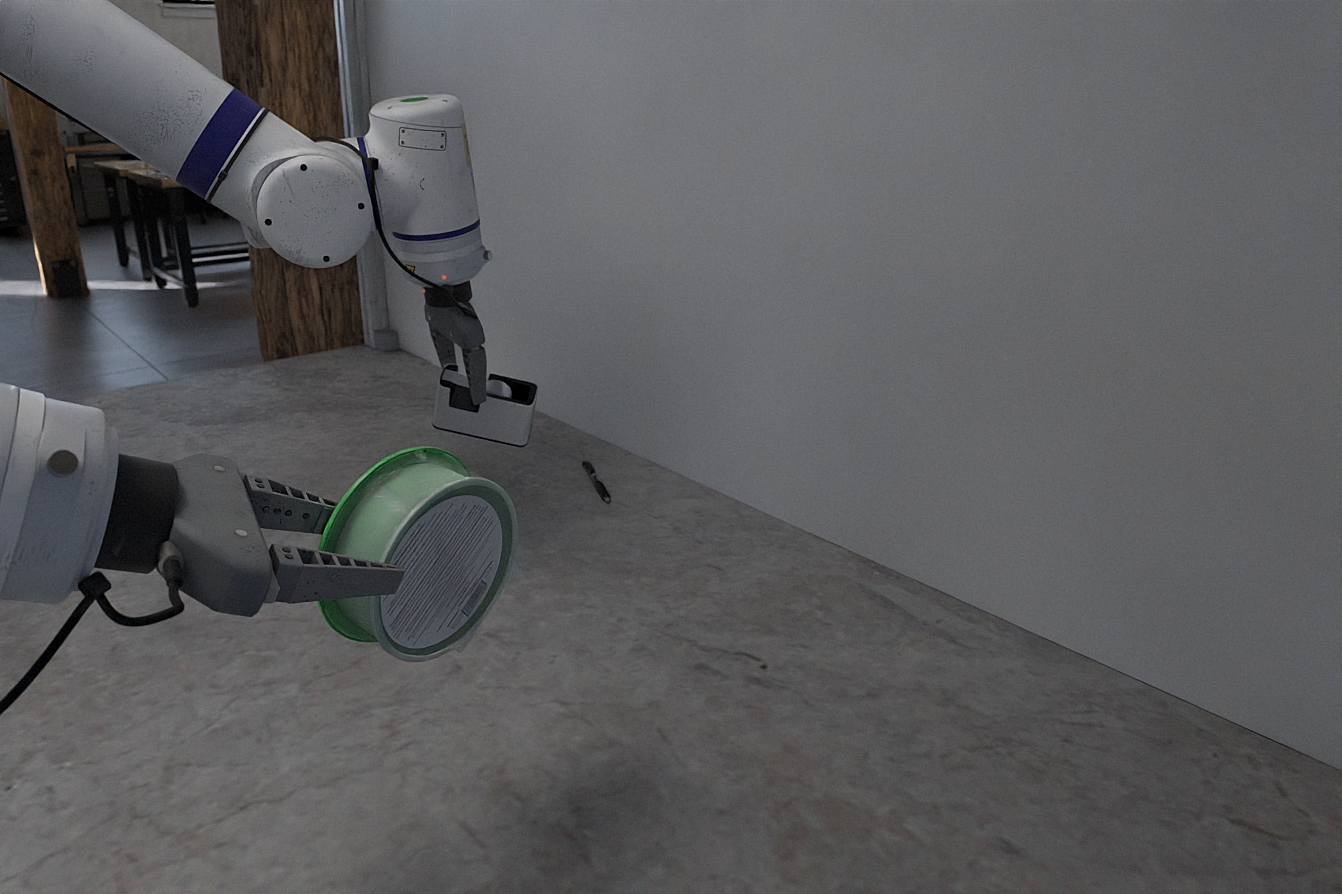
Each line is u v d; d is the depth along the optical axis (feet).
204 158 2.343
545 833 1.987
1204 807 2.080
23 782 2.052
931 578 3.042
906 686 2.527
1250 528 2.234
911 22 2.592
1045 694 2.499
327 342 7.454
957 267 2.685
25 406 1.189
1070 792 2.132
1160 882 1.870
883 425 3.038
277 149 2.418
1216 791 2.131
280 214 2.432
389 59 4.940
